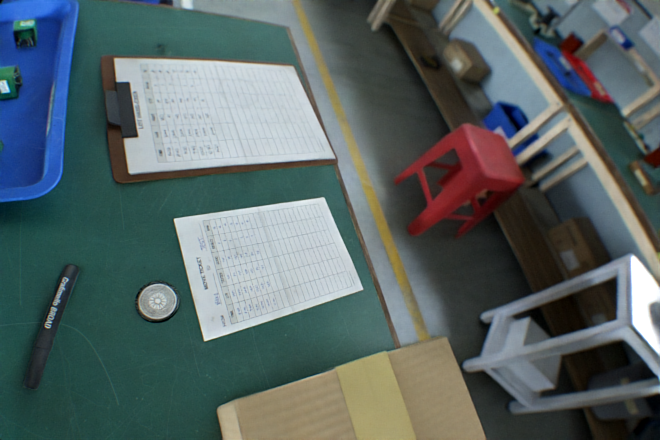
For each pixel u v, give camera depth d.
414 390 0.269
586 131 1.231
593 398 1.035
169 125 0.450
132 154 0.408
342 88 1.929
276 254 0.430
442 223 1.730
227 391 0.335
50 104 0.382
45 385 0.270
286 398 0.226
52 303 0.293
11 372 0.260
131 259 0.356
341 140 1.714
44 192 0.319
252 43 0.612
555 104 1.373
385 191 1.669
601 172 1.241
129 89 0.444
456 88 2.259
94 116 0.414
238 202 0.444
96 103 0.424
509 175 1.341
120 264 0.349
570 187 1.967
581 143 1.299
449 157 2.043
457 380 0.292
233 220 0.428
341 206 0.513
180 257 0.379
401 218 1.626
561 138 1.989
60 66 0.390
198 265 0.383
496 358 1.202
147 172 0.407
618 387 0.981
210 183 0.440
